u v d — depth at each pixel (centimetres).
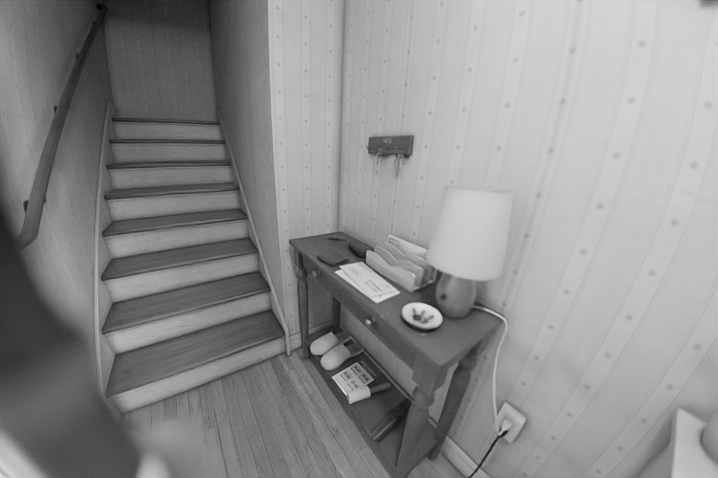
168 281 142.5
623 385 47.1
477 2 58.1
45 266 75.7
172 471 8.8
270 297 160.3
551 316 58.8
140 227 142.5
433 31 70.8
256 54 107.3
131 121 187.8
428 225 87.8
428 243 89.3
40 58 77.2
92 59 143.1
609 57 40.0
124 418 6.9
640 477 39.8
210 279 157.3
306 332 139.4
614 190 44.6
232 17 136.7
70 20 103.4
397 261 86.8
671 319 39.2
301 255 119.3
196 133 220.8
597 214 47.8
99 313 109.1
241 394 122.3
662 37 31.9
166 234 154.0
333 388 129.5
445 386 93.9
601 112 43.6
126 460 6.5
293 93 104.5
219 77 204.3
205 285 152.9
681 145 34.3
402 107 87.5
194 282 151.9
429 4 69.5
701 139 31.5
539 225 58.0
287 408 117.0
